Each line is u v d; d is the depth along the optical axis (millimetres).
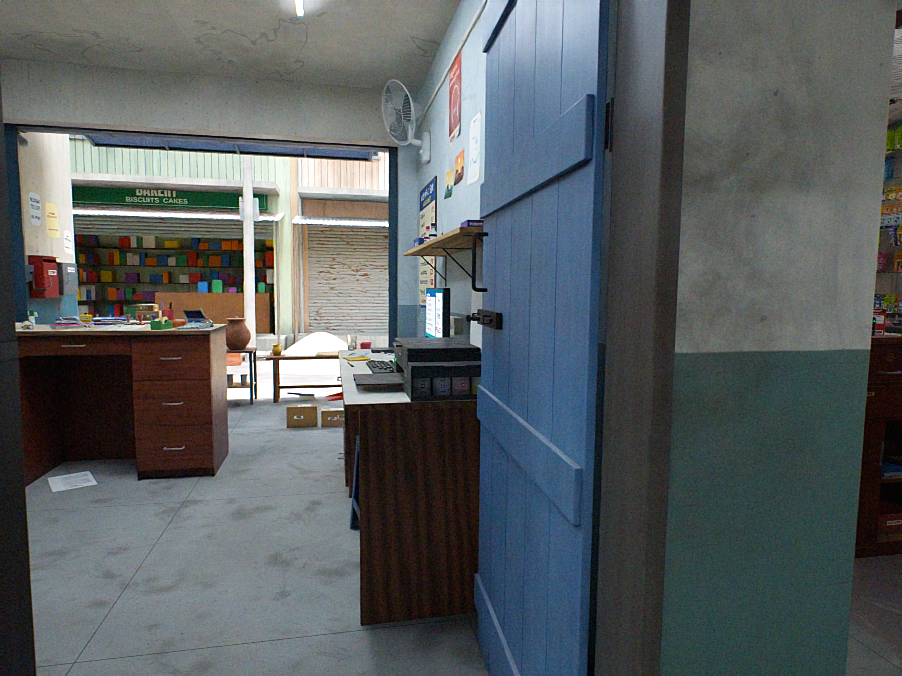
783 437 836
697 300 786
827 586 877
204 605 2017
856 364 851
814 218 813
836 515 868
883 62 813
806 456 847
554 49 1068
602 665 928
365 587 1895
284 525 2697
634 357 821
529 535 1241
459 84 2936
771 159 790
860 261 836
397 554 1908
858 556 2416
